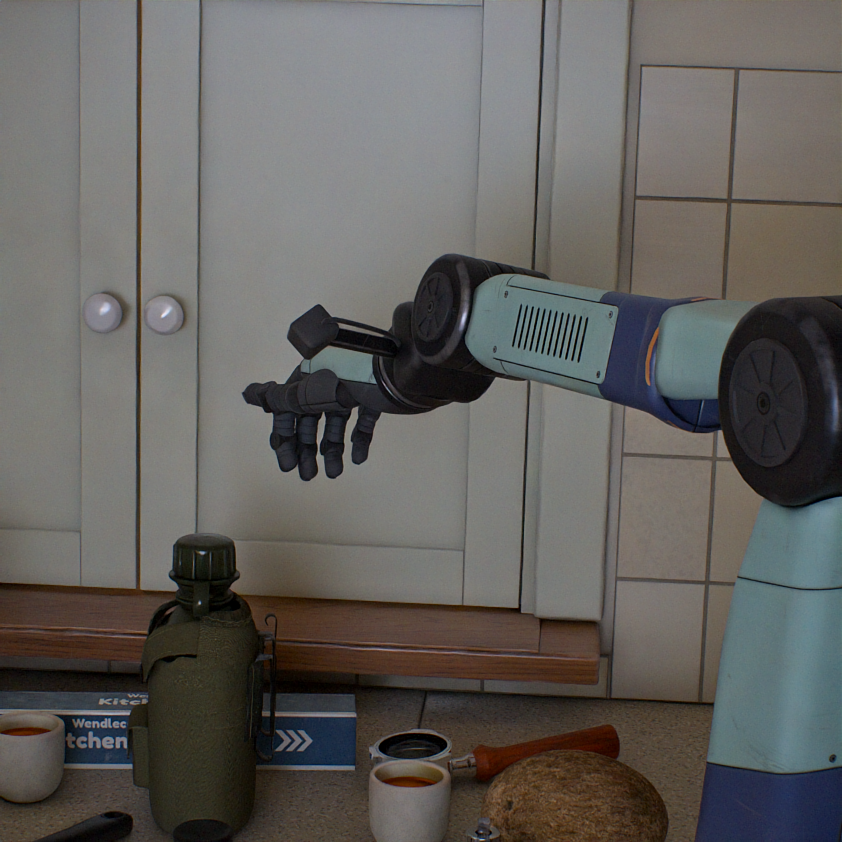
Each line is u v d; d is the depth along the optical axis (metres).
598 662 1.888
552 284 1.324
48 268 1.960
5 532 2.006
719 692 1.159
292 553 1.992
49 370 1.980
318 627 1.929
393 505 1.985
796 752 1.110
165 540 1.997
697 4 1.865
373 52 1.902
